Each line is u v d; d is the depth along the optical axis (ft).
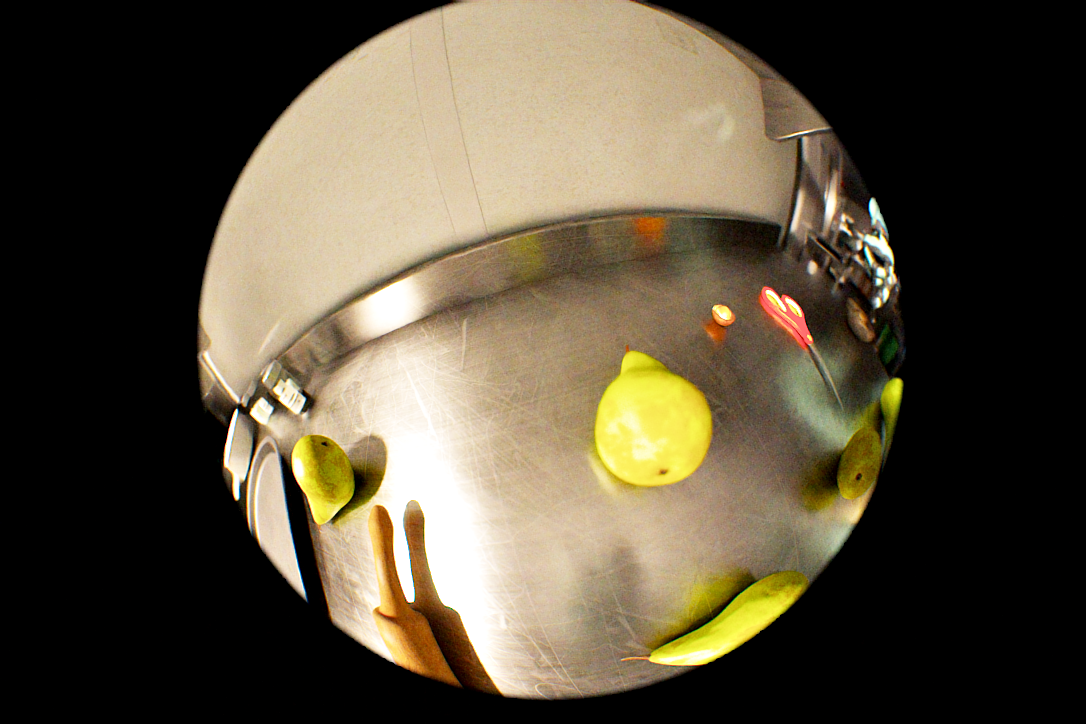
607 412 0.287
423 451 0.414
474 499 0.340
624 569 0.218
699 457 0.223
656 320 0.600
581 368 0.525
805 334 0.421
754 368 0.429
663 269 0.789
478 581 0.216
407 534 0.271
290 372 0.613
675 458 0.216
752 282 0.688
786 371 0.389
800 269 0.772
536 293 0.762
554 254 0.759
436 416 0.477
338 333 0.649
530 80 0.311
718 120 0.403
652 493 0.310
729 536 0.196
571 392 0.485
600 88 0.355
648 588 0.177
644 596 0.166
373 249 0.562
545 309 0.694
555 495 0.338
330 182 0.304
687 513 0.264
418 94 0.237
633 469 0.239
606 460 0.277
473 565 0.241
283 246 0.311
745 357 0.459
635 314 0.628
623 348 0.548
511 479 0.367
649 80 0.307
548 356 0.564
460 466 0.390
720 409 0.387
